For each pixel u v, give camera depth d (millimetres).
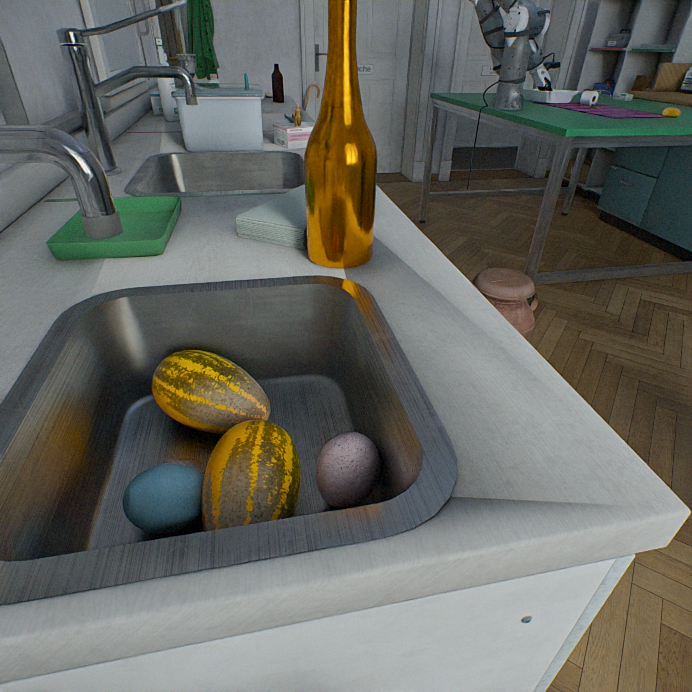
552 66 2487
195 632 244
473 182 4550
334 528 267
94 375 470
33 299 494
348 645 290
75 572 242
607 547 287
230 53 3650
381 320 469
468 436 334
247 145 1171
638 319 2304
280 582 241
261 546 257
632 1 3744
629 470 310
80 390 434
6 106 733
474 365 409
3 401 354
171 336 533
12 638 217
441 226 3426
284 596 242
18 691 241
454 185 4438
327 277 553
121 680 256
